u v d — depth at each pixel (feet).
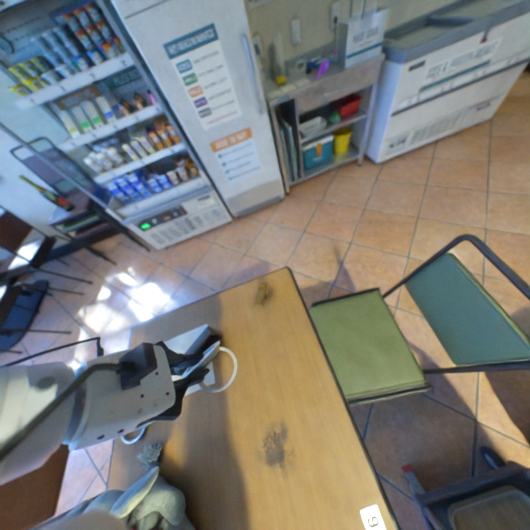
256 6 4.387
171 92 3.567
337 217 5.755
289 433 1.584
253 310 2.241
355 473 1.383
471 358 1.719
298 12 4.650
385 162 6.564
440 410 3.100
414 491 2.590
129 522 1.270
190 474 1.590
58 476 2.117
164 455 1.699
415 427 3.063
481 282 3.944
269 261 5.467
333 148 6.662
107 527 0.269
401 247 4.764
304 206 6.331
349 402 2.359
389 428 3.125
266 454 1.546
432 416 3.085
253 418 1.693
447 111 5.586
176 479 1.594
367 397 2.340
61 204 4.974
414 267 4.425
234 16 3.081
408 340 3.703
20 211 6.305
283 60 4.951
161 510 1.351
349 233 5.346
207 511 1.453
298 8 4.601
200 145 4.409
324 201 6.241
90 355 5.174
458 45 4.326
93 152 4.791
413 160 6.302
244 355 1.995
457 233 4.623
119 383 0.729
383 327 2.564
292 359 1.872
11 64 3.796
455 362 1.876
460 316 1.759
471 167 5.594
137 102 4.098
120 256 7.173
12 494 1.844
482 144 5.975
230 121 4.207
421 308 2.183
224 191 5.532
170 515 1.334
